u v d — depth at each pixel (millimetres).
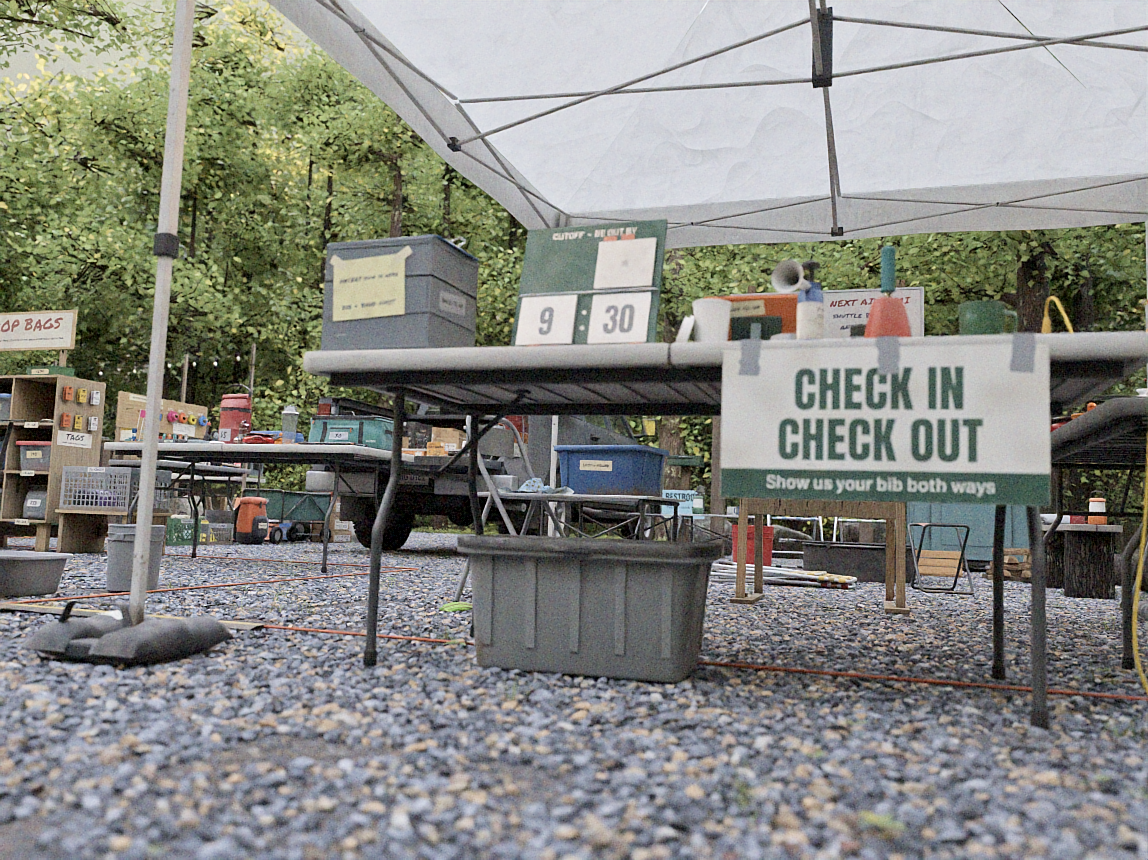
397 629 2865
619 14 3823
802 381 1873
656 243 2187
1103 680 2435
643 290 2155
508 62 3800
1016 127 4301
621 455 4419
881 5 3933
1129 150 4313
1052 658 2739
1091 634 3542
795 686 2142
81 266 22569
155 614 3094
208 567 5504
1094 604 5143
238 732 1508
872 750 1516
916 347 1813
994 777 1385
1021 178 4557
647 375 2044
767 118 4477
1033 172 4511
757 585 4750
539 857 993
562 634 2155
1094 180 4474
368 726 1592
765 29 4116
